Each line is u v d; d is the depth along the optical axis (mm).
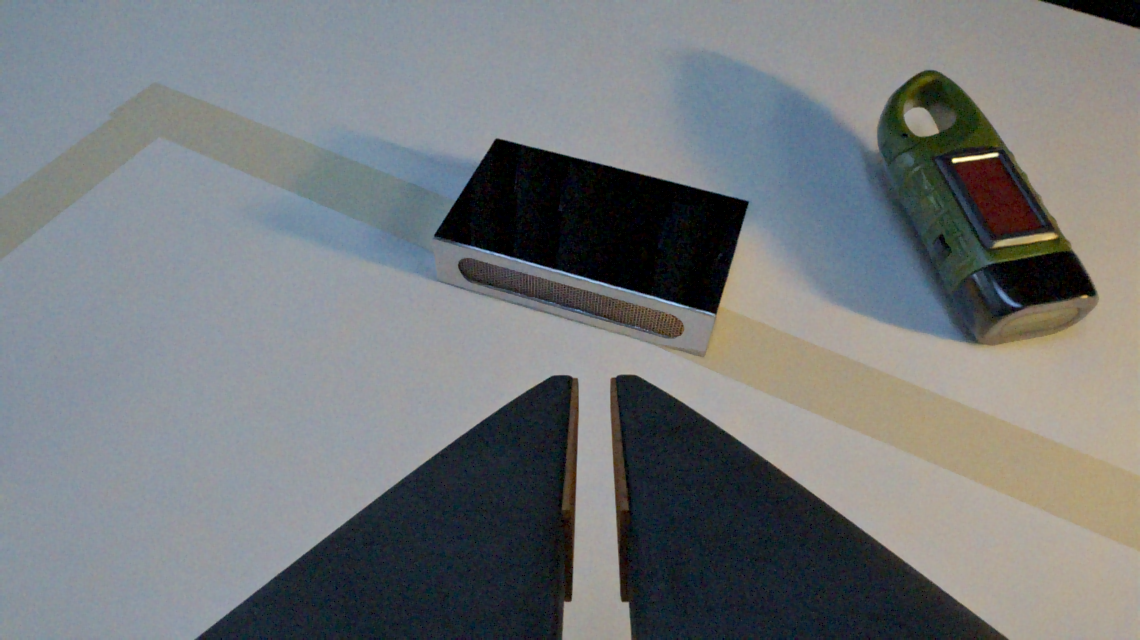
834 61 457
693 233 329
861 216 377
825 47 466
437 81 433
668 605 84
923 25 485
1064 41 481
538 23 471
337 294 338
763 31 474
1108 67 465
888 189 390
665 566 91
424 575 90
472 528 101
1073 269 314
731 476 115
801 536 97
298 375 311
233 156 390
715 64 451
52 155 387
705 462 120
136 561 263
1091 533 280
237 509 276
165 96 418
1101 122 431
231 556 265
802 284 349
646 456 123
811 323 336
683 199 341
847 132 417
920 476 292
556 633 85
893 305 343
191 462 287
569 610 258
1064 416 310
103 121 404
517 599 85
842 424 305
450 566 92
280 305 333
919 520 281
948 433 304
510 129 409
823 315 339
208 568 263
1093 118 433
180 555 265
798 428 304
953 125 363
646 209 337
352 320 329
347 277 344
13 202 366
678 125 415
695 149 404
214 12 470
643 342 327
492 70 440
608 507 281
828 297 345
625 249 322
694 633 78
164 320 326
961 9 499
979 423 307
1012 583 268
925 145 350
